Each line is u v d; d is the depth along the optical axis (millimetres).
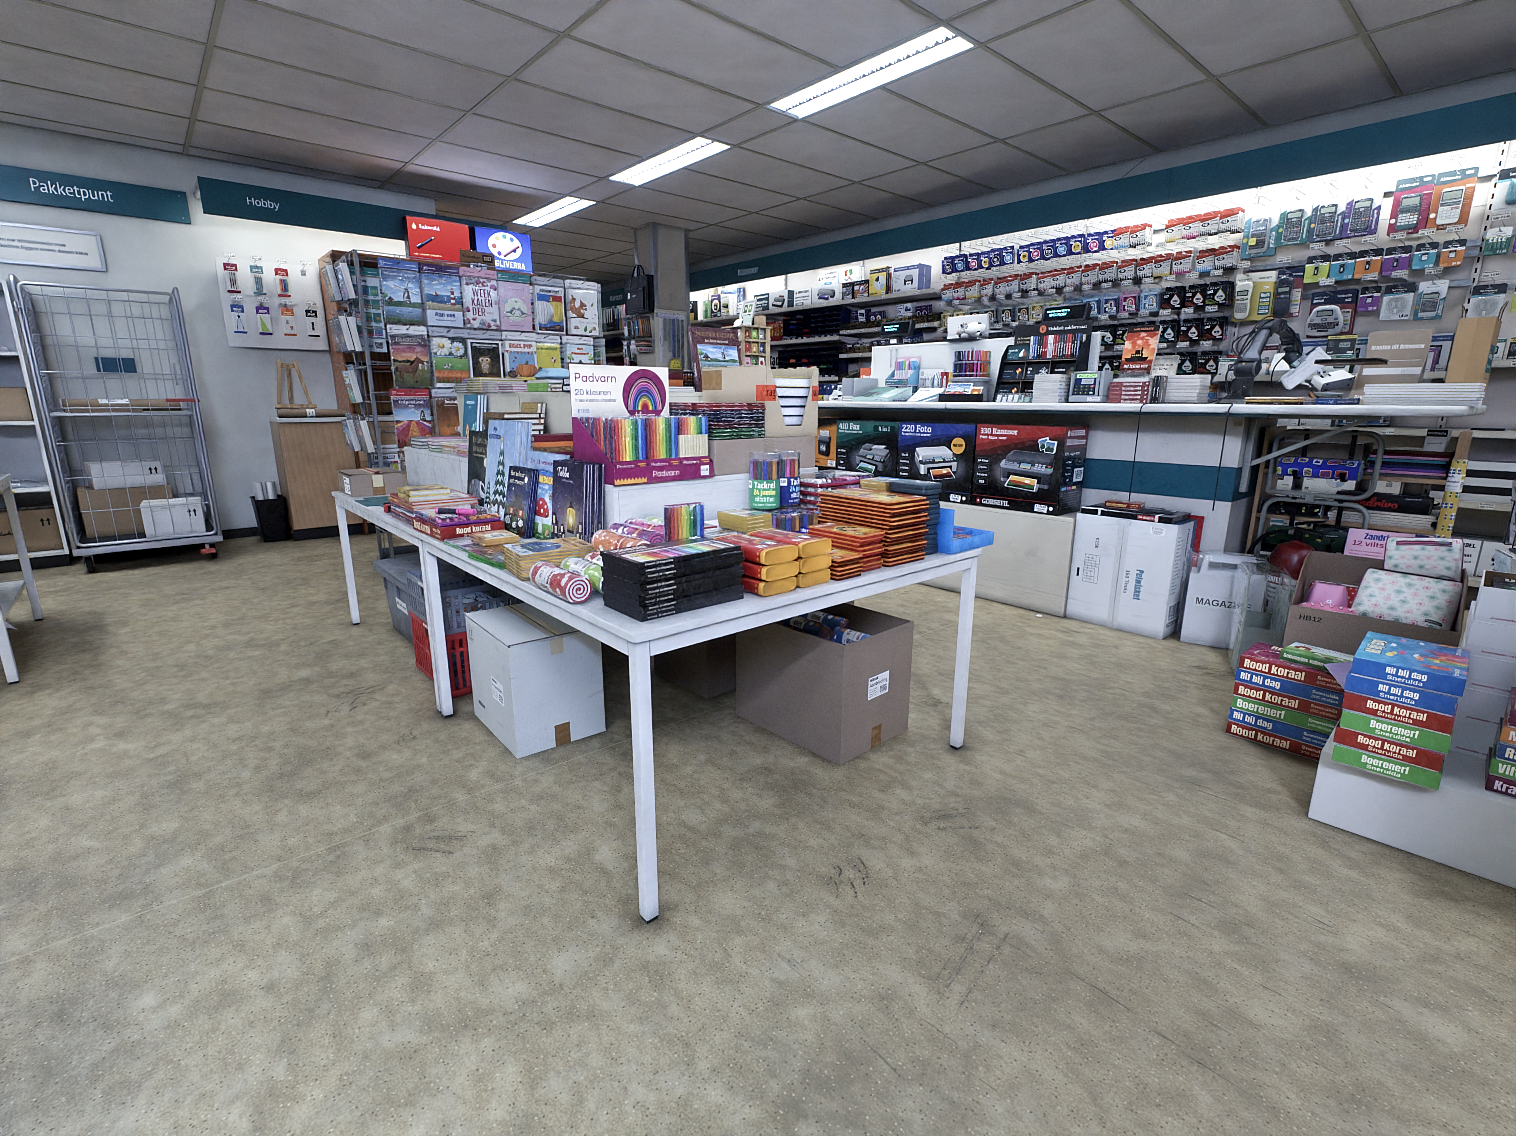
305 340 5312
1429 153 3402
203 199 4540
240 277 4994
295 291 5218
